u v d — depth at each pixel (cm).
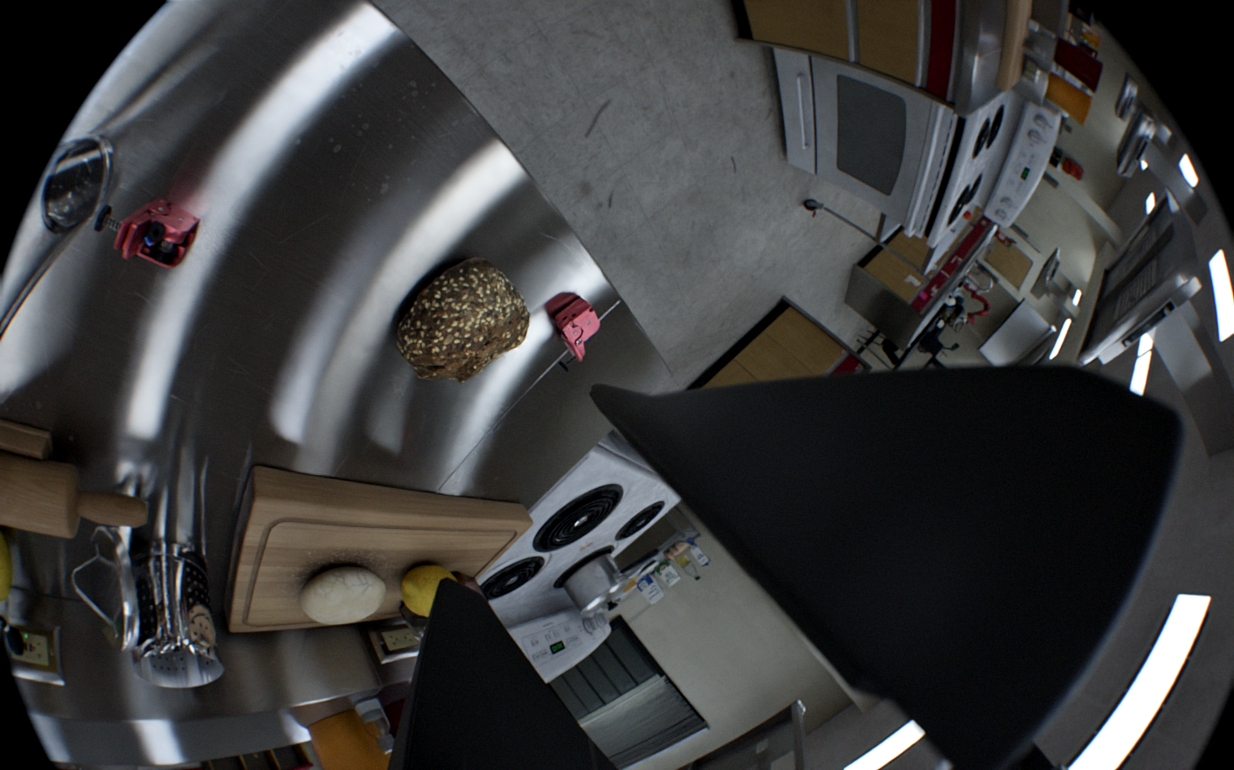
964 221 129.1
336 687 36.1
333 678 36.8
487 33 47.4
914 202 97.7
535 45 56.8
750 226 175.6
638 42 67.2
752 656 245.1
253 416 19.9
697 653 260.4
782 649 238.2
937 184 80.4
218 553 23.3
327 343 21.4
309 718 34.4
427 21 36.1
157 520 15.2
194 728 14.7
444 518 41.6
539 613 108.4
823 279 285.1
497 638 8.0
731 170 135.2
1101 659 44.8
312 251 15.9
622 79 78.1
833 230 227.7
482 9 40.0
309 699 31.1
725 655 252.5
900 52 38.3
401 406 30.9
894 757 120.9
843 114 89.3
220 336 14.1
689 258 171.1
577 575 109.5
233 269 12.3
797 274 250.0
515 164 20.5
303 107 8.5
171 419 13.5
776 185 157.7
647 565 237.2
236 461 20.6
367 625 49.0
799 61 76.7
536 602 111.4
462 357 27.0
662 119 98.3
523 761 5.6
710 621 262.3
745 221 170.1
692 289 193.0
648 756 249.7
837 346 242.0
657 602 280.0
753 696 237.3
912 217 100.7
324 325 20.2
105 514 7.7
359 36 6.9
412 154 15.6
